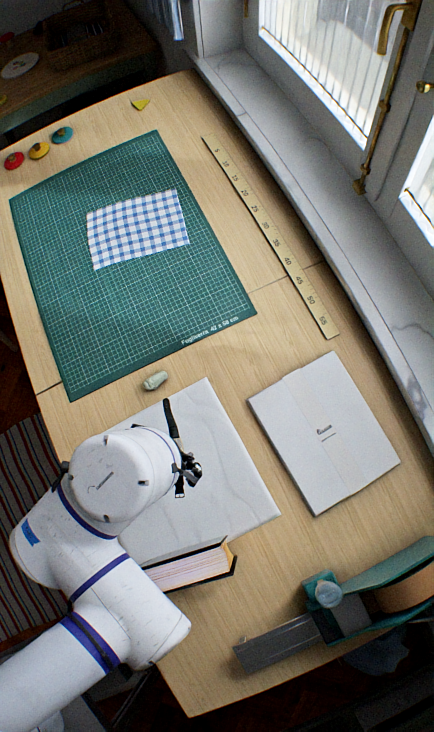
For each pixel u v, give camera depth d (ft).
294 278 3.418
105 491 1.727
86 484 1.735
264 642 2.709
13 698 1.335
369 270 3.275
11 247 3.530
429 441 3.050
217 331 3.338
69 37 4.733
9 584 5.656
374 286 3.247
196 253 3.476
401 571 2.494
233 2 3.234
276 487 3.110
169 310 3.375
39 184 3.661
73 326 3.355
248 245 3.499
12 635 5.458
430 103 2.112
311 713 5.288
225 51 3.825
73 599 1.762
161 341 3.324
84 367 3.285
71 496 1.764
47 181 3.665
